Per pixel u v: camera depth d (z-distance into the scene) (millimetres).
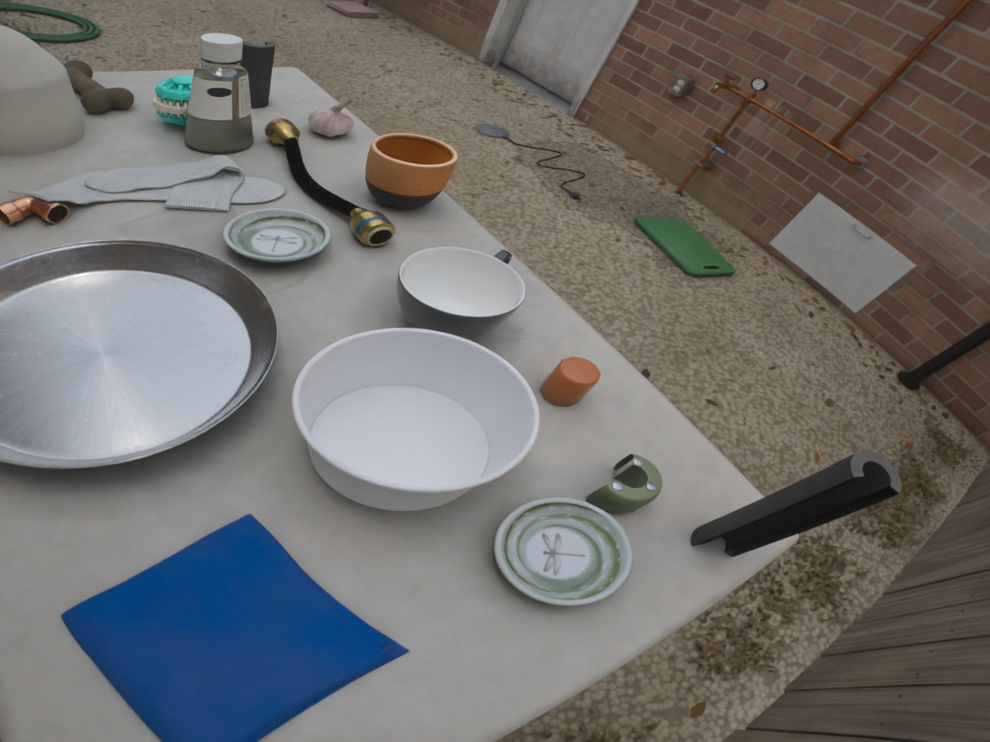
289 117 709
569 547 400
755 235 2375
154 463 360
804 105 1930
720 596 415
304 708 284
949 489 1685
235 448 386
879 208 1909
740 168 2277
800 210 2163
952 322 1870
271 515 362
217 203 541
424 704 306
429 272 511
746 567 437
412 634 336
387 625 335
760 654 1122
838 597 1279
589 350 554
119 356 392
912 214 1824
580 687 340
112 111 619
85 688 257
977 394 1886
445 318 447
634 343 1688
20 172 503
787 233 2255
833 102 1841
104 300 419
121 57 2107
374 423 423
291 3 3170
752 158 2212
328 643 311
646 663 1050
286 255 514
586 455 469
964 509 1492
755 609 1199
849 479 318
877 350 2102
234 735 257
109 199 506
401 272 459
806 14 1744
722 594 416
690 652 1089
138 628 282
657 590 403
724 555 439
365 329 493
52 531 307
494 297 521
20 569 286
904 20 1543
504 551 376
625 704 979
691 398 1601
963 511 1481
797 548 1350
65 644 268
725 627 1146
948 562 1184
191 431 371
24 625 267
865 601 1291
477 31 3020
